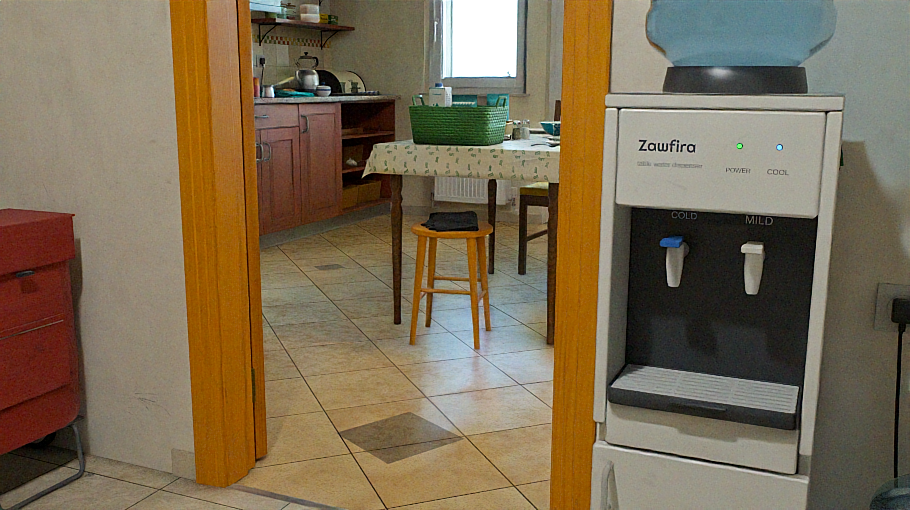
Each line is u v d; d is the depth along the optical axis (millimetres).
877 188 1456
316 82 5931
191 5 1934
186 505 2059
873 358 1504
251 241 2185
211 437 2133
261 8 5312
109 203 2155
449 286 4293
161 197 2084
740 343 1310
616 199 1235
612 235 1246
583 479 1746
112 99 2092
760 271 1218
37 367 2061
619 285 1309
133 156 2097
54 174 2213
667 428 1259
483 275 3459
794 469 1198
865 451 1536
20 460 2297
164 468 2237
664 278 1339
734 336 1312
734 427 1220
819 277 1140
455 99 3529
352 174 6753
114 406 2271
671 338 1351
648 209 1331
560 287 1701
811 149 1117
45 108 2186
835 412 1545
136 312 2182
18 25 2174
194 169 2010
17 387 2014
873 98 1435
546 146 3365
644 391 1255
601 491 1283
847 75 1444
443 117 3381
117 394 2259
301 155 5398
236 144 2091
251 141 2148
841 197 1480
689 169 1183
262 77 5862
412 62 6408
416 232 3266
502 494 2125
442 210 6509
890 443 1517
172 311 2133
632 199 1222
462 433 2497
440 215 3393
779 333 1284
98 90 2105
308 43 6367
